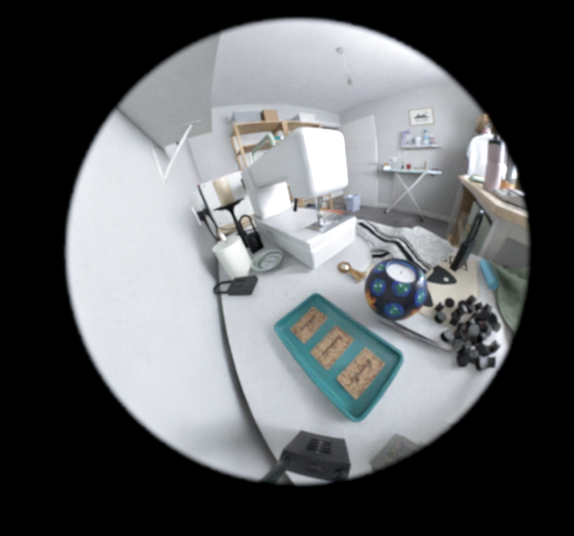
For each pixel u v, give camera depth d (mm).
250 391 114
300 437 56
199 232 423
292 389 114
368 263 272
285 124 1414
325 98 1458
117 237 67
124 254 73
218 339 185
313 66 715
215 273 397
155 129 138
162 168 224
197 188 778
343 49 423
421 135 1228
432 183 1500
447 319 119
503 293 79
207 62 60
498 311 70
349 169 2687
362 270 259
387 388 82
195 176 879
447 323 114
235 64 504
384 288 132
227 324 211
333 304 193
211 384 97
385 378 96
